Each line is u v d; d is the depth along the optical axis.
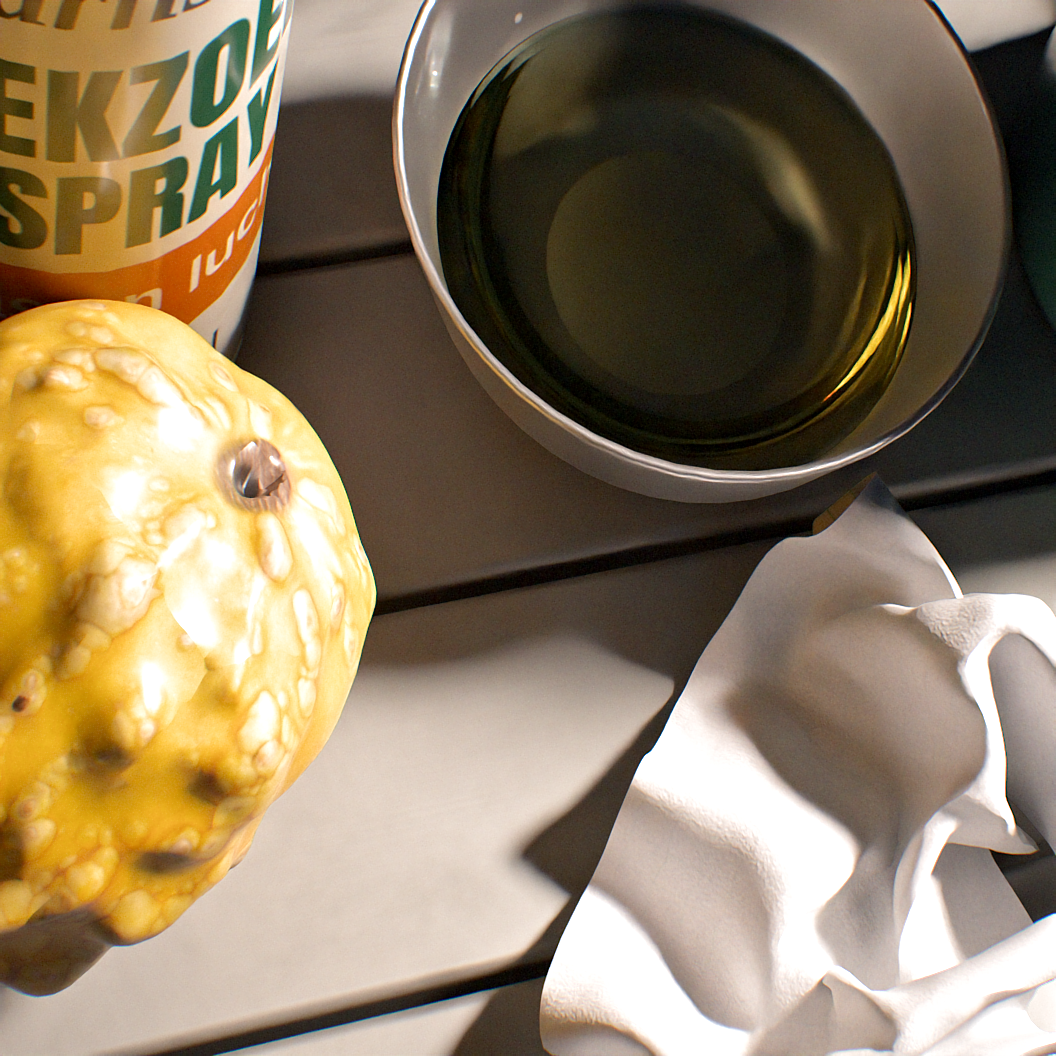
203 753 0.319
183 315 0.360
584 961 0.363
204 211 0.343
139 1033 0.356
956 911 0.383
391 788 0.376
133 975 0.359
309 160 0.413
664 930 0.373
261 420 0.335
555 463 0.401
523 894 0.374
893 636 0.375
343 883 0.370
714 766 0.377
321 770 0.375
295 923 0.366
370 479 0.394
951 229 0.401
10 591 0.314
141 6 0.302
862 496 0.378
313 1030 0.368
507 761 0.381
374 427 0.398
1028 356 0.424
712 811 0.368
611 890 0.374
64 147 0.320
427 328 0.406
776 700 0.391
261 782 0.324
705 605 0.396
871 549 0.378
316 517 0.333
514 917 0.372
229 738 0.320
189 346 0.337
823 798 0.377
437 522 0.393
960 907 0.383
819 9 0.413
